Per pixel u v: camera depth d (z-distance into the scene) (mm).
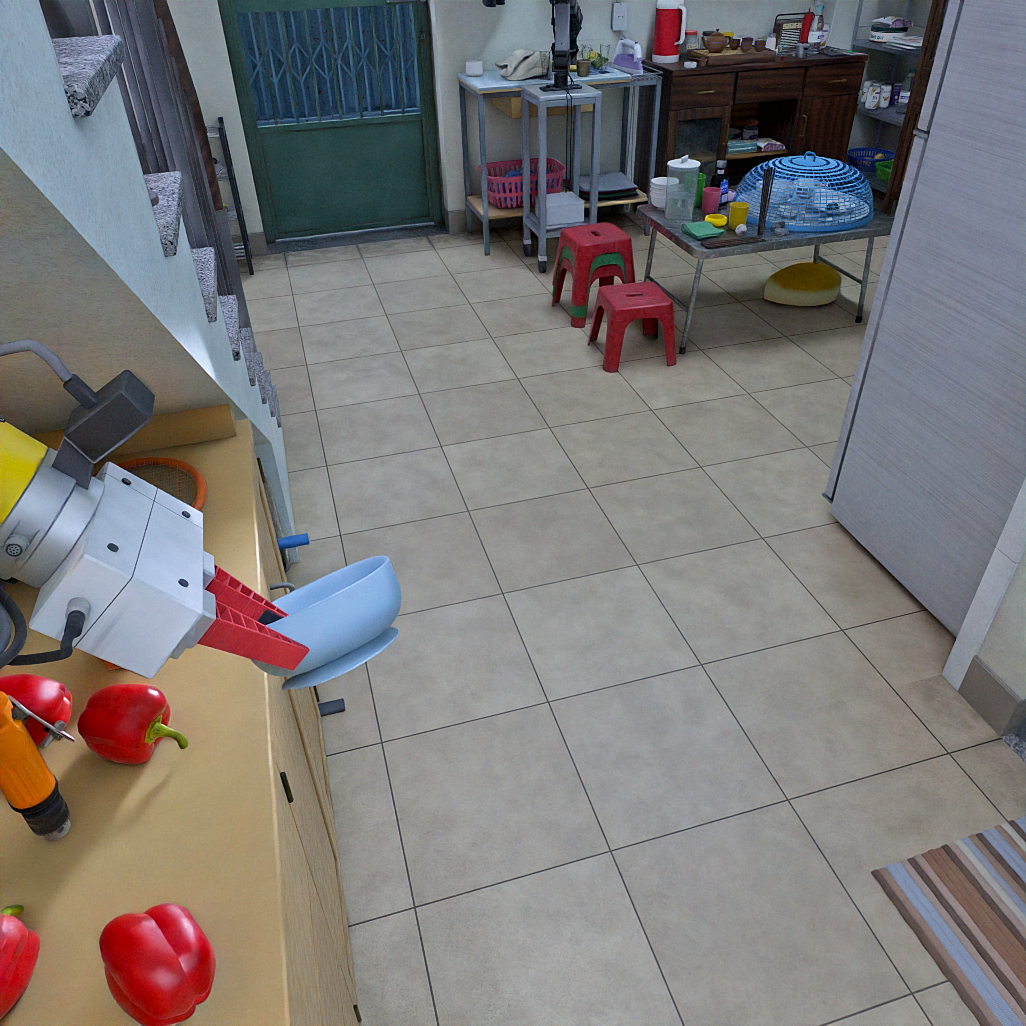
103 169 620
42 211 466
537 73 4028
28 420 1143
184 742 845
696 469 2729
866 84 4795
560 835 1678
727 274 4110
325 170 4535
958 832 1661
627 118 4591
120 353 845
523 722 1910
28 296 610
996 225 1698
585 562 2363
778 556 2363
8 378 865
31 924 714
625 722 1903
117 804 808
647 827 1687
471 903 1569
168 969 619
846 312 3707
